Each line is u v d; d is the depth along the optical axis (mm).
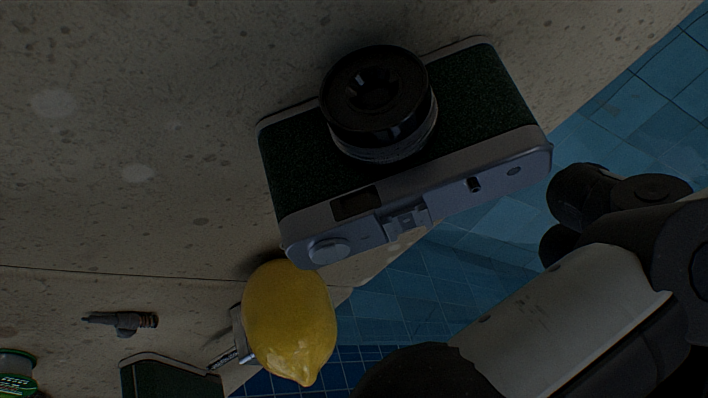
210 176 304
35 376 450
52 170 270
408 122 227
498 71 259
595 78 325
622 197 154
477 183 239
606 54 310
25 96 231
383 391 86
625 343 87
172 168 291
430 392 83
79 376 470
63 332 401
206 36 232
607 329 87
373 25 251
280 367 349
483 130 245
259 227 357
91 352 439
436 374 85
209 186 311
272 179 262
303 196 252
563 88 324
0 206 279
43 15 204
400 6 246
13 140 248
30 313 369
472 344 91
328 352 357
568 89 326
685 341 90
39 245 313
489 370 86
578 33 290
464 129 248
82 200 293
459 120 251
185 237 345
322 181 253
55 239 313
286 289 355
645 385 88
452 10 256
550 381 85
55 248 319
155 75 241
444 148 246
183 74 245
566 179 171
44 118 243
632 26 296
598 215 161
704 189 106
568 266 98
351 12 242
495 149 240
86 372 467
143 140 270
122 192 296
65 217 300
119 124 258
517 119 244
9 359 399
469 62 264
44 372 448
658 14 294
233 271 393
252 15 230
